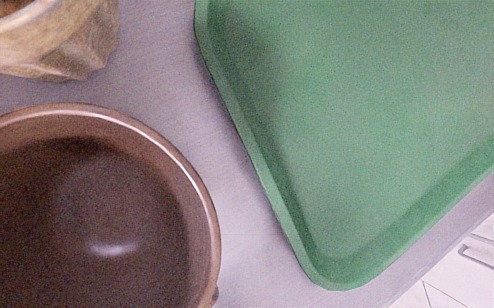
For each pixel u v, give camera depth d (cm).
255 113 17.1
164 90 16.2
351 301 21.5
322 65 18.9
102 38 11.9
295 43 18.2
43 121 8.3
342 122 19.6
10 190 10.5
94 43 10.6
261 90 17.6
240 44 17.1
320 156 19.1
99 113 8.0
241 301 18.3
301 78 18.4
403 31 21.5
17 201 11.1
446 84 23.5
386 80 20.9
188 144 16.8
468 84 24.7
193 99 16.8
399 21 21.3
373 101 20.5
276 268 19.0
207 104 17.1
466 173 23.6
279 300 19.3
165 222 15.2
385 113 21.0
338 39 19.3
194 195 10.5
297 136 18.5
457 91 24.1
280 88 18.0
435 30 22.8
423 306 84.4
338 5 19.2
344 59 19.5
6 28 5.5
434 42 22.8
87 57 11.3
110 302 11.8
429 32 22.6
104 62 14.3
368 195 20.7
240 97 15.9
